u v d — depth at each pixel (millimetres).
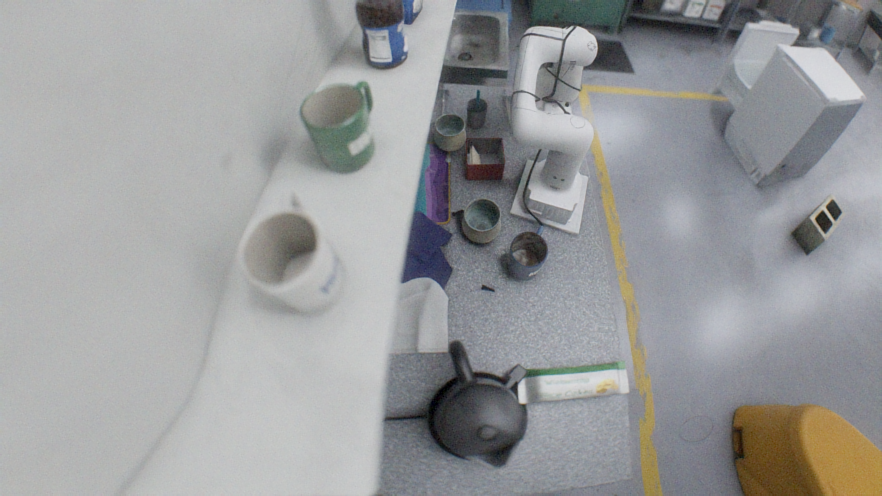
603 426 492
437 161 933
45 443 147
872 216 1813
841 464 689
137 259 180
